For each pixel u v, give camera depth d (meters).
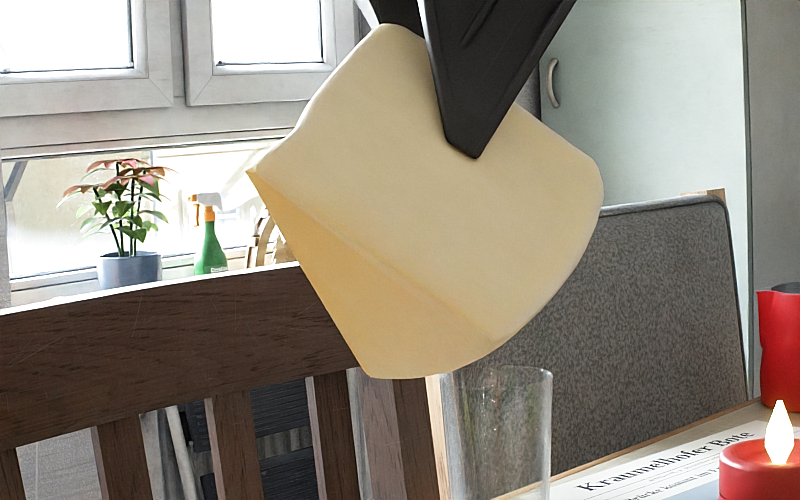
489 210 0.437
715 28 2.906
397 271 0.415
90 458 2.443
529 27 0.449
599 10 3.121
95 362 0.789
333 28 3.094
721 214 1.375
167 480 2.416
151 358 0.824
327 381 0.934
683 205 1.339
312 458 2.530
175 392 0.839
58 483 2.395
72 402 0.775
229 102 2.893
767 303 1.180
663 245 1.296
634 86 3.079
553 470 1.171
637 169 3.102
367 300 0.434
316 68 3.067
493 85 0.444
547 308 1.175
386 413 0.950
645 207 1.296
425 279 0.417
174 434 2.353
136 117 2.749
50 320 0.760
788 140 3.026
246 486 0.875
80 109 2.626
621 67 3.098
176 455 2.356
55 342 0.764
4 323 0.734
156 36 2.746
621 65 3.097
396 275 0.416
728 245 1.385
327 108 0.434
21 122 2.557
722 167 2.938
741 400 1.375
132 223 2.566
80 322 0.779
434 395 1.138
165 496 2.419
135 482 0.811
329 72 3.093
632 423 1.252
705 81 2.942
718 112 2.928
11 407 0.739
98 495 2.458
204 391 0.856
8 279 2.304
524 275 0.430
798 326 1.149
